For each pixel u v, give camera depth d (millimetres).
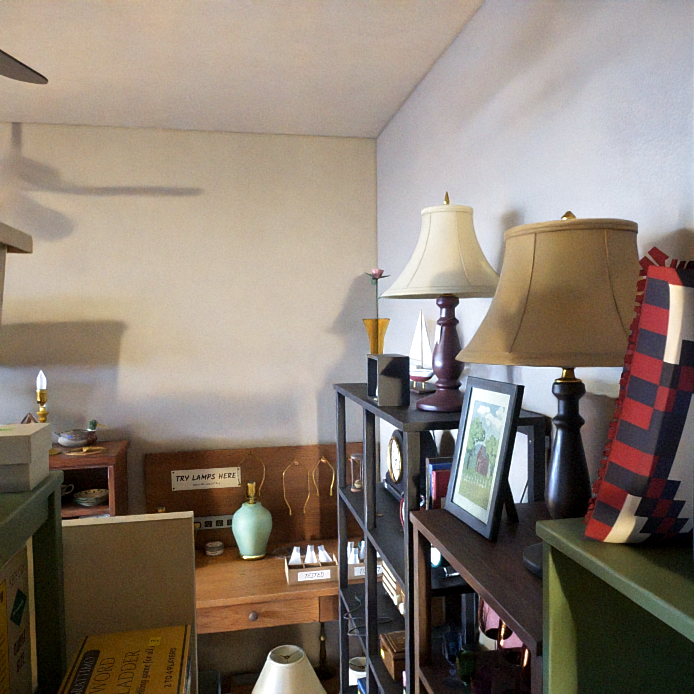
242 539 2657
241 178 2810
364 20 1784
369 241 2936
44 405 2688
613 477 617
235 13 1733
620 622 723
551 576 704
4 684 957
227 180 2799
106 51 1961
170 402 2790
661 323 549
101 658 1007
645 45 1046
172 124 2681
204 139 2772
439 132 2059
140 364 2758
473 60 1766
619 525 623
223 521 2799
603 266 858
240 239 2820
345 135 2873
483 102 1704
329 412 2932
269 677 2543
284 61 2054
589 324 828
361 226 2926
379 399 1581
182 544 1158
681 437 570
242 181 2811
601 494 630
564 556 706
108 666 983
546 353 822
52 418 2697
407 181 2435
